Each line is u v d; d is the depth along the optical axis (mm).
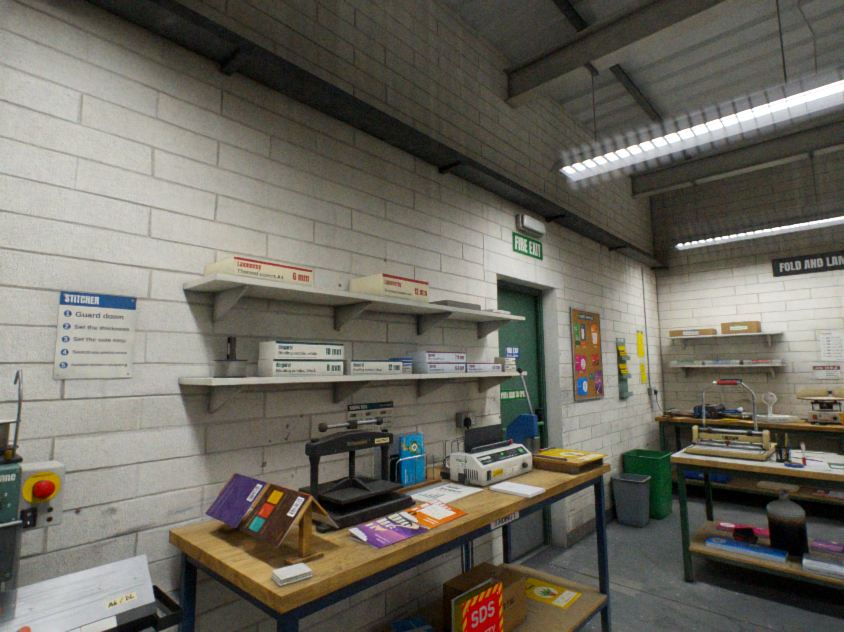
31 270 1399
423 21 2908
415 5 2864
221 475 1756
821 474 2652
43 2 1480
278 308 1993
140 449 1567
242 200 1917
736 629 2515
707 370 5514
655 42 2915
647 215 5966
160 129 1705
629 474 4431
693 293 5679
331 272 2216
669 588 2987
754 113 2538
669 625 2560
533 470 2409
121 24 1640
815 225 4513
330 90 2089
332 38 2349
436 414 2673
